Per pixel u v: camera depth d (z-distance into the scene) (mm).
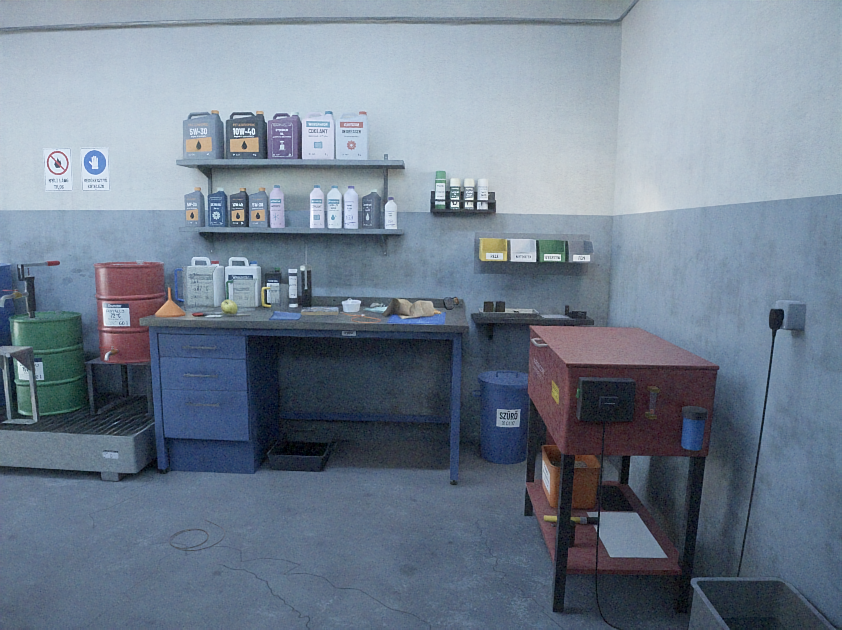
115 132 3573
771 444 1790
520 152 3506
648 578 2280
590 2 3357
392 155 3536
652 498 2789
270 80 3493
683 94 2504
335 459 3482
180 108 3537
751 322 1932
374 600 2132
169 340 3087
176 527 2626
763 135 1863
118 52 3497
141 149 3584
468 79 3451
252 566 2334
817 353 1575
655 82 2841
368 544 2527
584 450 1962
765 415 1831
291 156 3377
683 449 1949
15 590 2098
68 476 3129
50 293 3748
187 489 3023
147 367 3318
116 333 3299
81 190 3637
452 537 2598
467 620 2025
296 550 2465
